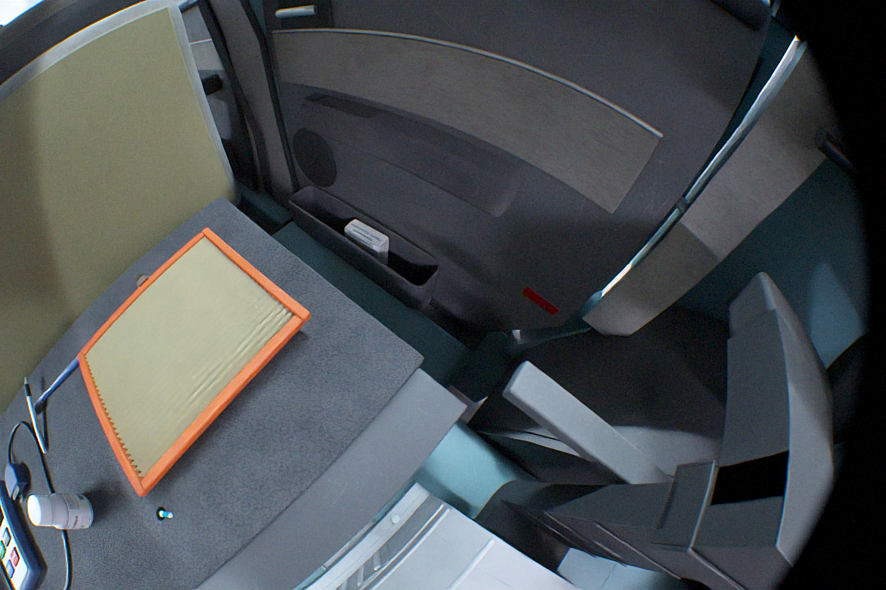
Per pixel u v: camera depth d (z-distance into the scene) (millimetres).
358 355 314
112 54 207
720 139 120
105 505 198
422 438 273
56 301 327
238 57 461
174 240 425
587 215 255
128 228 399
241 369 277
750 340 76
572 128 204
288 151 583
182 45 284
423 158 309
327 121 373
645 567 110
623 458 145
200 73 614
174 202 452
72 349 312
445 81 265
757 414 50
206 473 240
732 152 93
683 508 67
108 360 273
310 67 377
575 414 171
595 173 215
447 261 480
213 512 217
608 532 120
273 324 301
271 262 389
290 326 288
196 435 229
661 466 153
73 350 311
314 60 360
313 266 570
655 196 179
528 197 301
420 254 502
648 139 151
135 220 403
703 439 138
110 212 353
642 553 100
